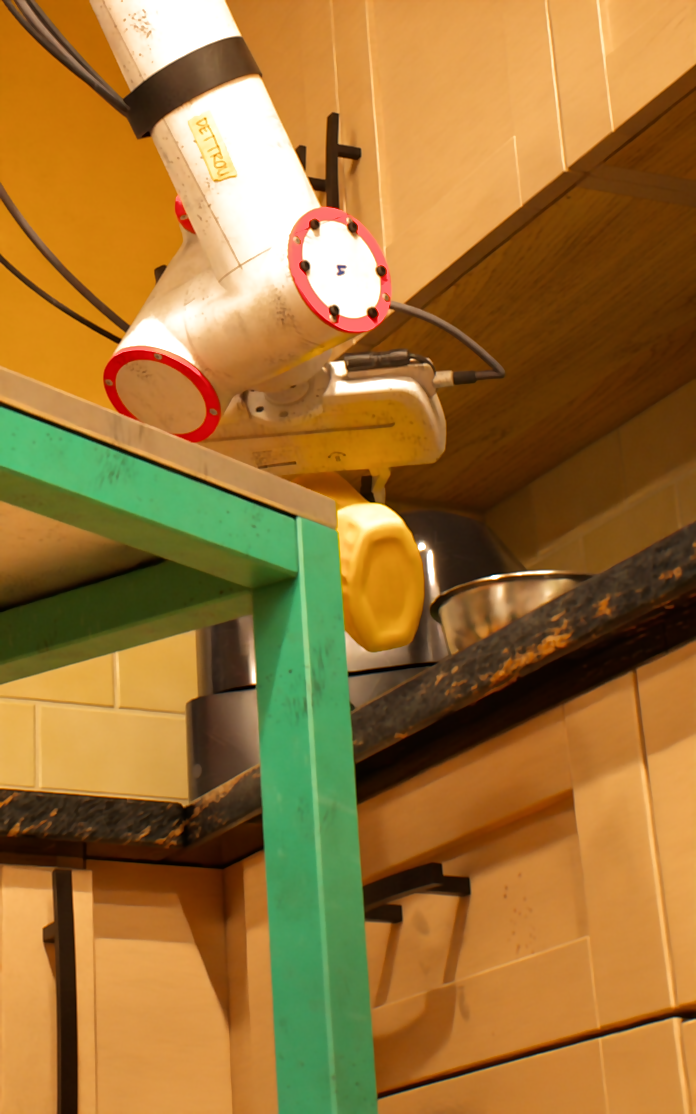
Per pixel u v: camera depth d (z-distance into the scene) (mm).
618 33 1900
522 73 2011
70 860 1669
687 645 1211
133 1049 1632
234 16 2609
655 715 1228
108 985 1643
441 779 1410
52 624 1326
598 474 2421
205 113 1510
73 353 2518
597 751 1270
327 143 2260
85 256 2571
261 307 1501
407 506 2584
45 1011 1600
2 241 2542
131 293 2573
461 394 2326
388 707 1427
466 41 2124
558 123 1948
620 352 2243
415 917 1432
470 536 2046
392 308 1698
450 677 1366
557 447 2451
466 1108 1340
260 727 1207
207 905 1691
